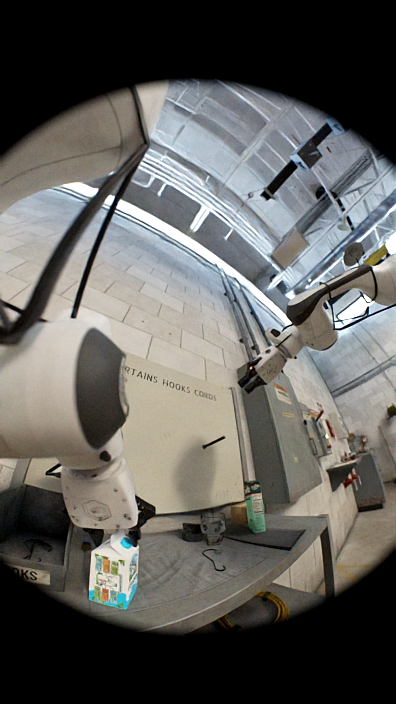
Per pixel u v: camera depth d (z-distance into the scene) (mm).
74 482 135
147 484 446
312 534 241
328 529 273
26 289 575
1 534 96
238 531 359
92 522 133
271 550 219
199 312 1479
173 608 83
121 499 146
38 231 826
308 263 3983
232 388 1004
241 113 1286
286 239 2086
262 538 285
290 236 2025
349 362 3385
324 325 325
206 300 1766
